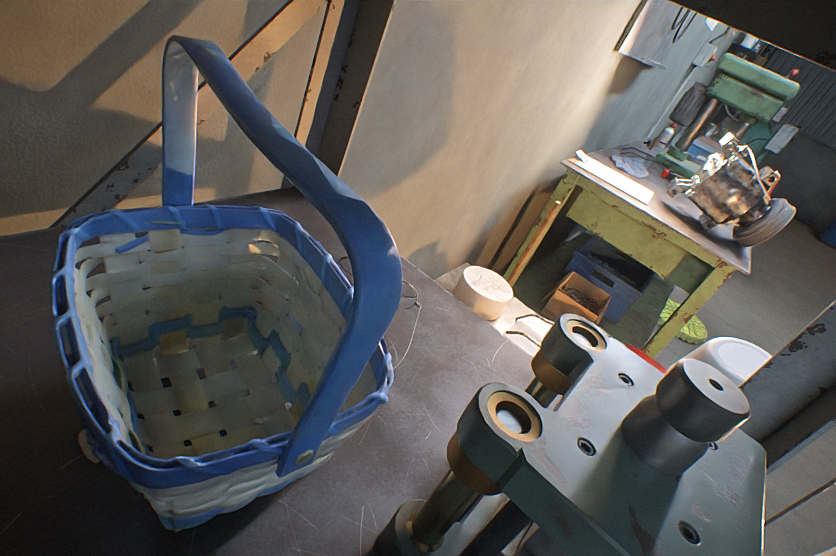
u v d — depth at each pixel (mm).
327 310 332
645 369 325
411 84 863
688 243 1614
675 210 1802
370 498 344
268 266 375
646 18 1659
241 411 355
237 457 215
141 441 301
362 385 306
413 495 358
